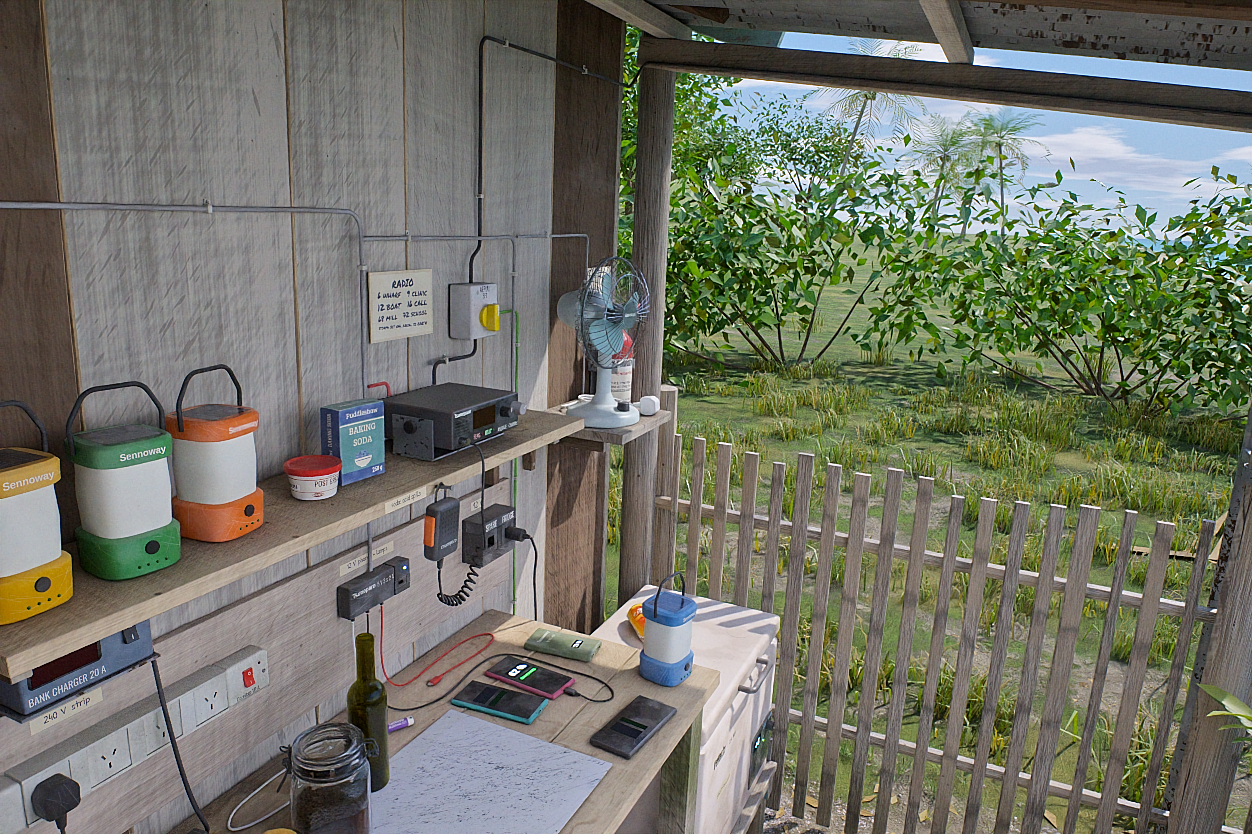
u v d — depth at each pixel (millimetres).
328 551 1436
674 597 1668
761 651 2143
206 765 1228
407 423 1397
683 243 10414
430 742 1423
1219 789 1896
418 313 1554
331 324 1372
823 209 10777
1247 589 1794
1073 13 1517
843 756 2888
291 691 1367
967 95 1881
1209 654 1875
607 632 2169
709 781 1857
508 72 1722
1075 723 2943
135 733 1073
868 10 1791
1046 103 1818
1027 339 7652
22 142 913
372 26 1362
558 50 1883
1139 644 2050
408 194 1498
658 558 2628
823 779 2486
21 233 925
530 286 1912
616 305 1878
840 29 1993
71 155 962
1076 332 7574
